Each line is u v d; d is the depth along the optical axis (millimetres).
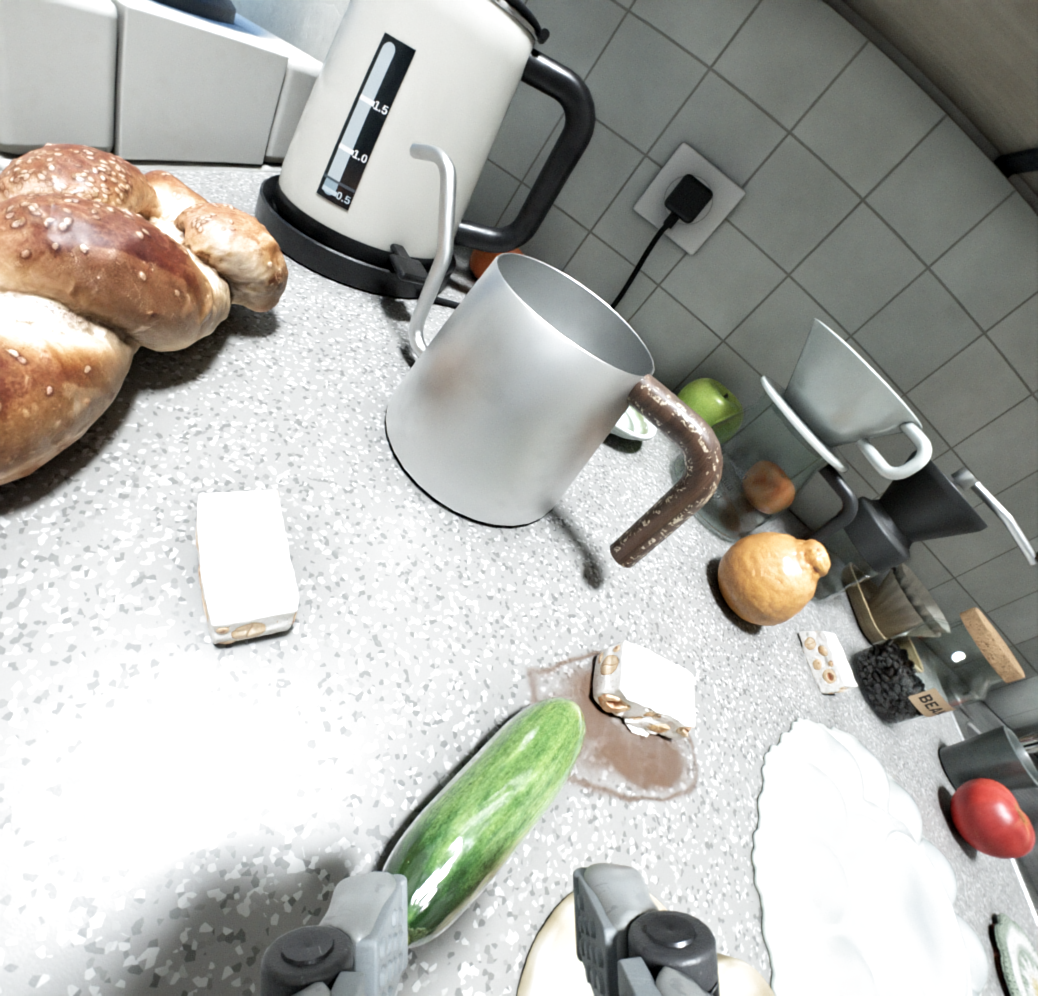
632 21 327
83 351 116
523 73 257
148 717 101
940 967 147
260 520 136
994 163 283
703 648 255
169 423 160
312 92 246
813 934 145
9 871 66
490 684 169
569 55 360
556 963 104
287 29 429
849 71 290
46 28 177
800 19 283
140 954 70
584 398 178
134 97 248
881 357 402
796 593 259
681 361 491
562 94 267
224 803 99
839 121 313
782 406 297
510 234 346
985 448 399
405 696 148
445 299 356
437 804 113
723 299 438
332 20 410
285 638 138
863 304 384
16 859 68
